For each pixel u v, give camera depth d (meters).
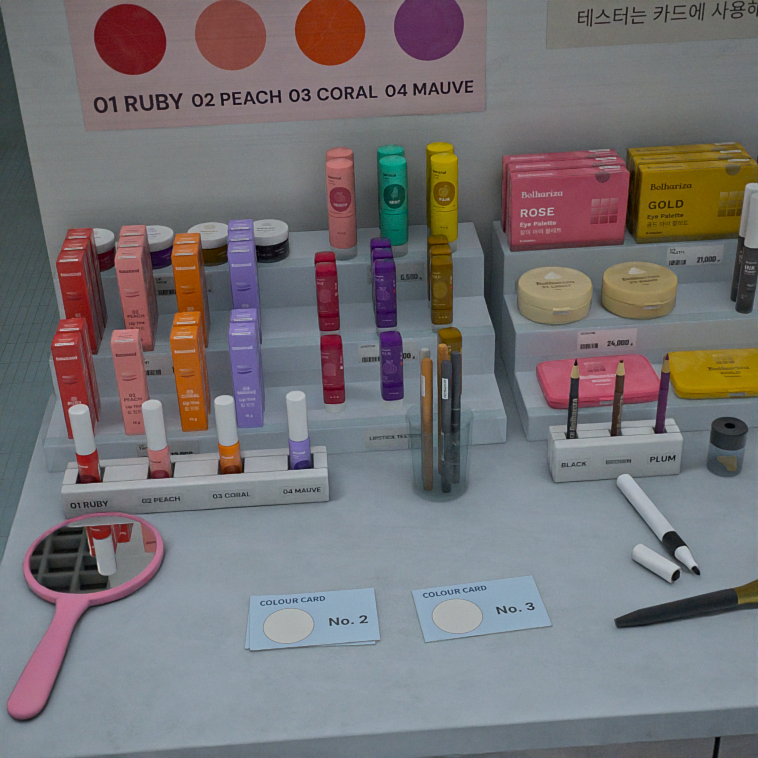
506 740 0.900
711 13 1.231
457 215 1.248
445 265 1.177
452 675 0.931
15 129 4.547
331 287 1.180
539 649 0.952
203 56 1.219
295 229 1.321
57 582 1.019
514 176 1.229
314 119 1.259
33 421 2.895
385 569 1.036
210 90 1.237
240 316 1.143
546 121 1.278
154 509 1.107
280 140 1.269
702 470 1.140
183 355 1.120
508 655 0.947
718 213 1.256
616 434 1.122
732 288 1.249
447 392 1.058
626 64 1.253
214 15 1.199
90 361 1.159
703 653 0.944
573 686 0.919
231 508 1.112
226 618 0.991
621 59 1.250
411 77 1.244
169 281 1.249
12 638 0.980
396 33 1.220
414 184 1.304
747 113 1.289
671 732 0.907
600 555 1.043
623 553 1.044
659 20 1.231
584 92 1.265
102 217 1.300
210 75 1.229
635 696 0.909
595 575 1.022
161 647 0.966
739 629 0.964
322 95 1.247
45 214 1.294
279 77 1.234
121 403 1.142
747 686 0.914
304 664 0.945
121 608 1.005
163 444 1.092
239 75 1.231
